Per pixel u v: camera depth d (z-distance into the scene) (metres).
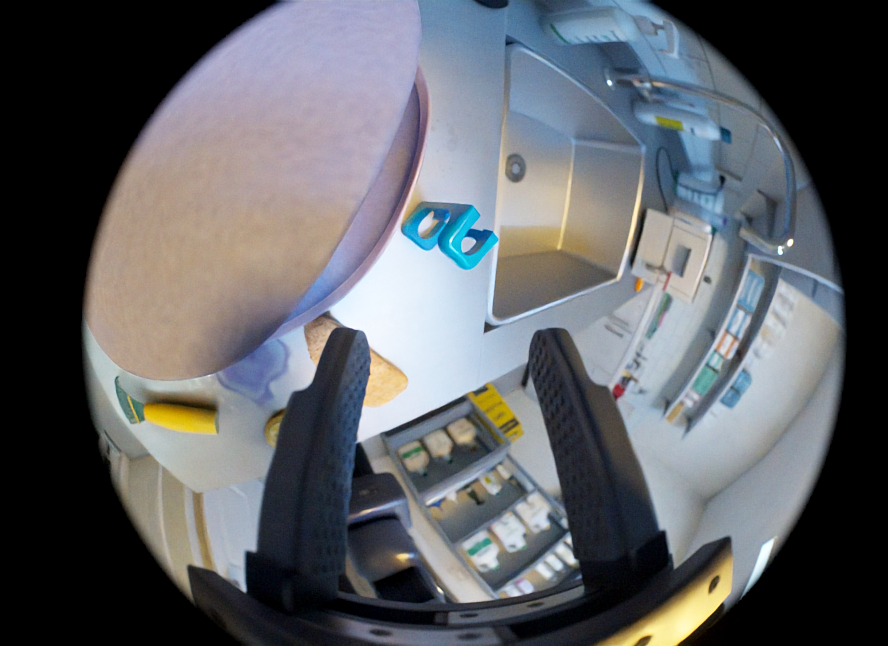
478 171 0.190
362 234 0.159
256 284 0.050
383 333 0.225
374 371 0.222
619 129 0.287
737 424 0.967
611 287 0.527
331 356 0.061
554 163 0.484
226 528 0.474
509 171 0.434
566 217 0.607
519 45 0.112
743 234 0.134
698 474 1.302
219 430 0.146
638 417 1.939
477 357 0.334
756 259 0.676
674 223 0.390
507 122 0.173
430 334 0.262
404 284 0.212
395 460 1.455
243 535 0.569
